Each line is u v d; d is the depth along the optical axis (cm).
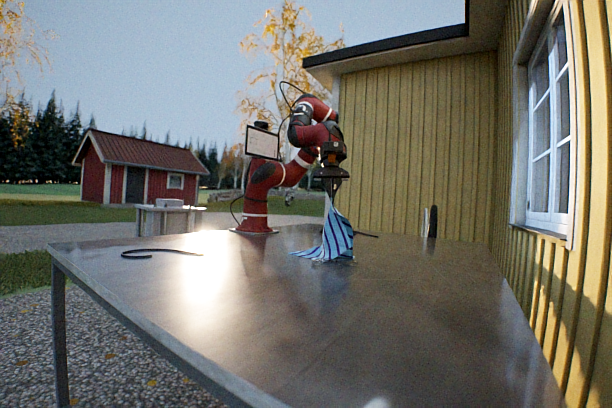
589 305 67.7
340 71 367.5
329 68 361.1
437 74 306.6
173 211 201.5
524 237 144.0
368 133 352.3
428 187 311.2
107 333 160.9
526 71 176.2
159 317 39.0
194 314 41.2
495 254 247.2
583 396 60.8
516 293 153.9
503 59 233.6
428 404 24.2
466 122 290.9
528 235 140.4
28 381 108.0
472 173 286.8
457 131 295.8
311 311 45.8
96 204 1106.2
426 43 285.5
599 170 68.0
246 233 134.1
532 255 127.4
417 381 27.9
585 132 74.5
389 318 44.4
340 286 60.5
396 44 299.6
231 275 63.4
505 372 29.1
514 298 55.9
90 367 126.3
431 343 36.3
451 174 298.3
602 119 63.6
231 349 32.4
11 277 225.4
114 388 114.5
